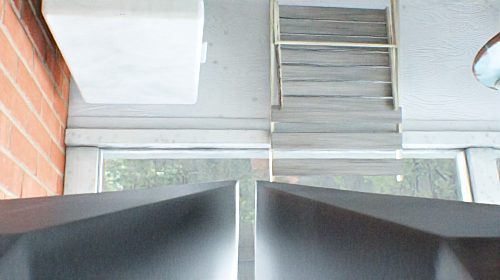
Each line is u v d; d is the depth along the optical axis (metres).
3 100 0.941
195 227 0.059
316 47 1.597
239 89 1.627
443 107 1.714
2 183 0.937
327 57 1.595
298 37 1.595
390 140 1.591
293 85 1.559
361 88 1.589
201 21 0.997
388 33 1.631
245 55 1.665
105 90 1.294
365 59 1.613
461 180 1.691
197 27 1.013
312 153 1.643
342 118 1.571
